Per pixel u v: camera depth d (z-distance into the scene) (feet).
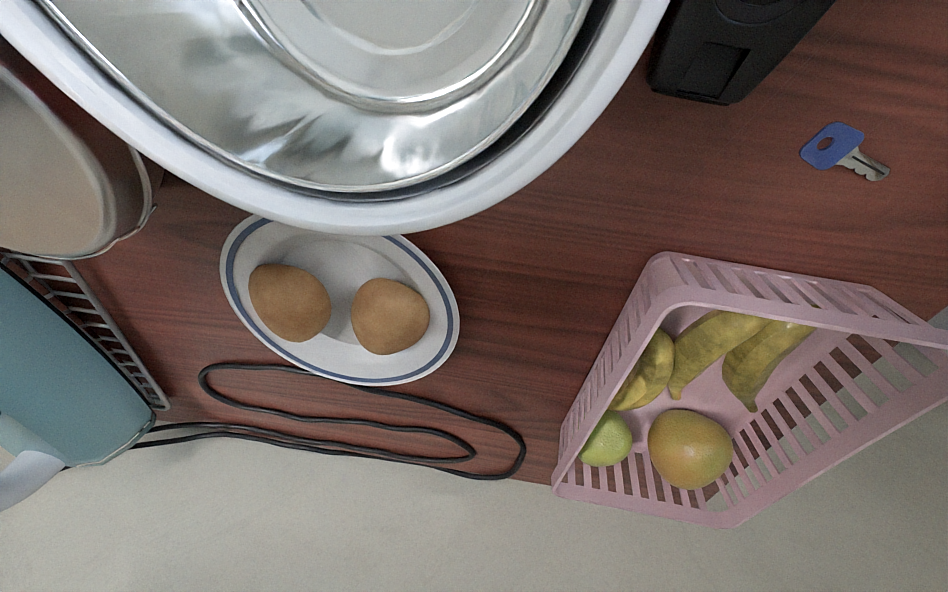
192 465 1.715
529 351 1.198
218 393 1.574
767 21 0.578
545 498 1.748
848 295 0.932
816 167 0.767
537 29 0.513
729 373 1.041
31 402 1.236
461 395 1.381
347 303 1.151
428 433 1.525
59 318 1.259
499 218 0.927
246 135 0.497
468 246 0.987
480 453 1.617
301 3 0.595
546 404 1.354
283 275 1.001
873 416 0.908
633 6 0.325
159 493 1.624
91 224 0.782
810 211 0.828
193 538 1.518
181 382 1.555
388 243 0.940
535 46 0.471
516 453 1.582
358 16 0.594
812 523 1.793
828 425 0.988
